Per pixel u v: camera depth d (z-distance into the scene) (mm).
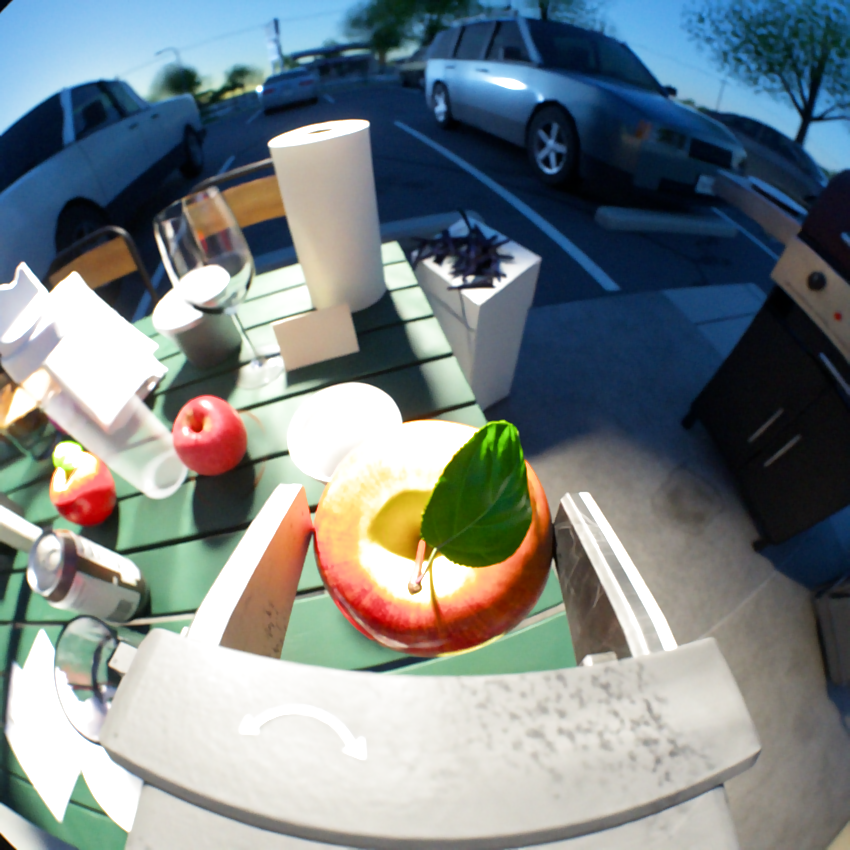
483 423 357
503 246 891
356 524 95
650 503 1058
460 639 87
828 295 502
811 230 501
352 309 454
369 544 94
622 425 1234
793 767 414
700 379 1367
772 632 744
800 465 698
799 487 706
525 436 1215
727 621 803
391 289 487
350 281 419
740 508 1018
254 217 809
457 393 379
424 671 232
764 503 850
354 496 98
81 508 239
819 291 519
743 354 846
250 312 472
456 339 1031
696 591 877
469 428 111
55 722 142
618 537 1002
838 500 565
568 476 1126
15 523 218
